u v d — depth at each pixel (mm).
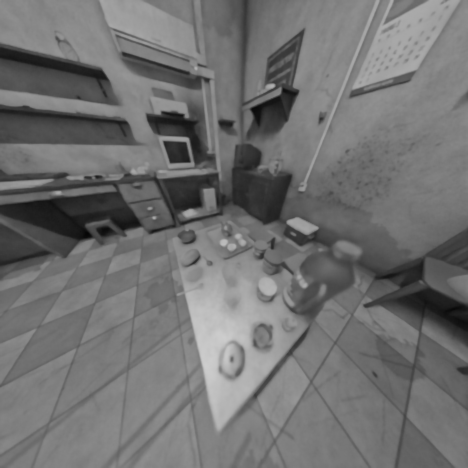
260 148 1774
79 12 891
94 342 696
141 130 1389
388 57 703
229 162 2187
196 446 452
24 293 935
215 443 456
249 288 529
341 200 1140
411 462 429
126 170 1512
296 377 591
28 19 822
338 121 978
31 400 534
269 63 1259
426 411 514
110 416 502
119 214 1735
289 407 521
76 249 1355
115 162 1422
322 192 1257
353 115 899
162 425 486
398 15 641
